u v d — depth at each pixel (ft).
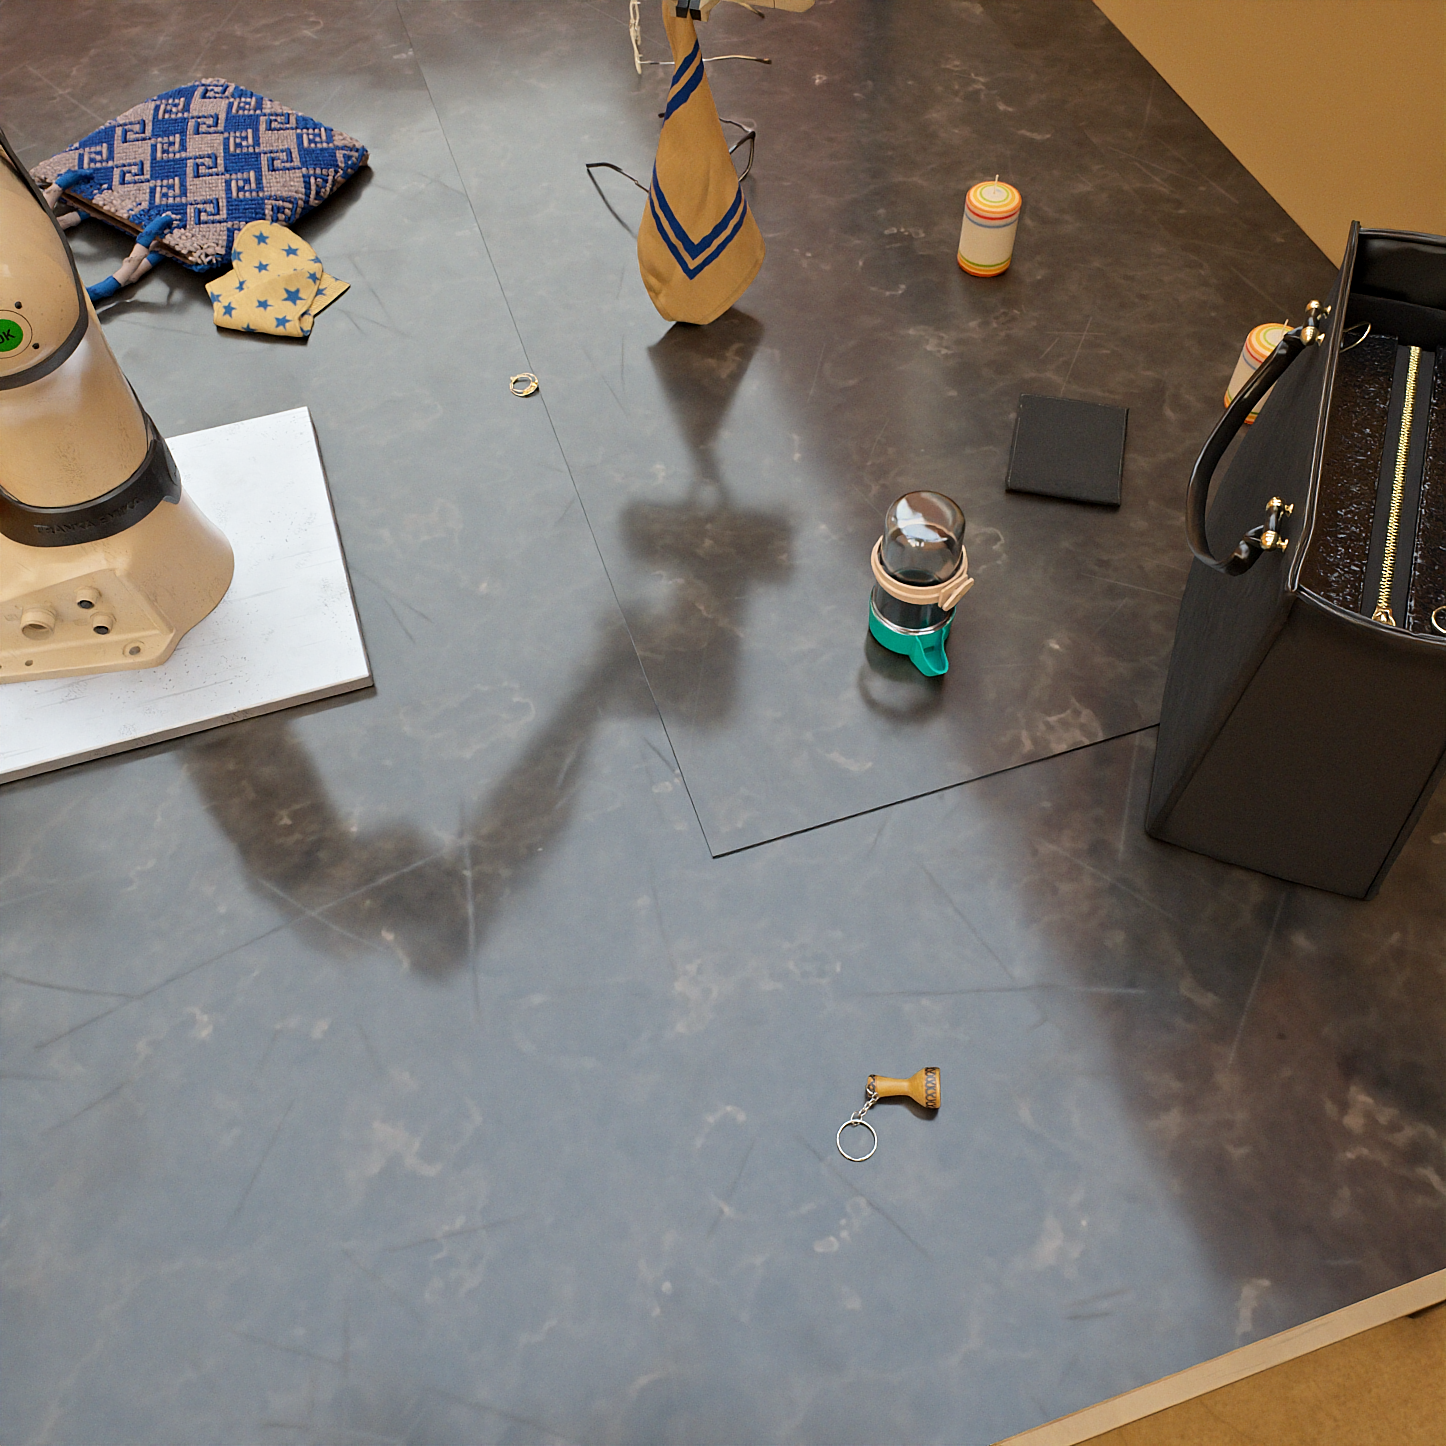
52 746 3.288
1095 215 4.441
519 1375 2.543
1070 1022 2.912
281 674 3.398
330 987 2.982
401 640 3.515
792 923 3.052
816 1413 2.500
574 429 3.925
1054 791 3.234
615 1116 2.813
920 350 4.091
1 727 3.321
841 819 3.198
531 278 4.305
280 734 3.357
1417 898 3.064
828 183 4.558
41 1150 2.791
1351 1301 2.594
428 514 3.759
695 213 3.889
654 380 4.035
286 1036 2.921
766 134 4.719
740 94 4.857
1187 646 3.243
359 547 3.696
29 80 4.988
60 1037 2.927
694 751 3.302
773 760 3.284
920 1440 2.473
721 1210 2.705
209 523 3.548
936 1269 2.637
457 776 3.282
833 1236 2.674
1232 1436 5.097
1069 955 2.999
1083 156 4.621
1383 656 2.530
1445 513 2.801
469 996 2.966
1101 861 3.128
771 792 3.234
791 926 3.048
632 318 4.191
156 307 4.266
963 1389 2.519
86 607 3.273
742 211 3.970
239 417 3.985
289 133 4.617
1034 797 3.225
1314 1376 5.206
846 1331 2.577
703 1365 2.548
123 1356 2.571
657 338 4.138
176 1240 2.688
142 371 4.102
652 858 3.149
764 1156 2.763
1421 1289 4.665
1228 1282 2.616
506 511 3.761
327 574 3.579
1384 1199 2.698
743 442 3.886
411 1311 2.608
